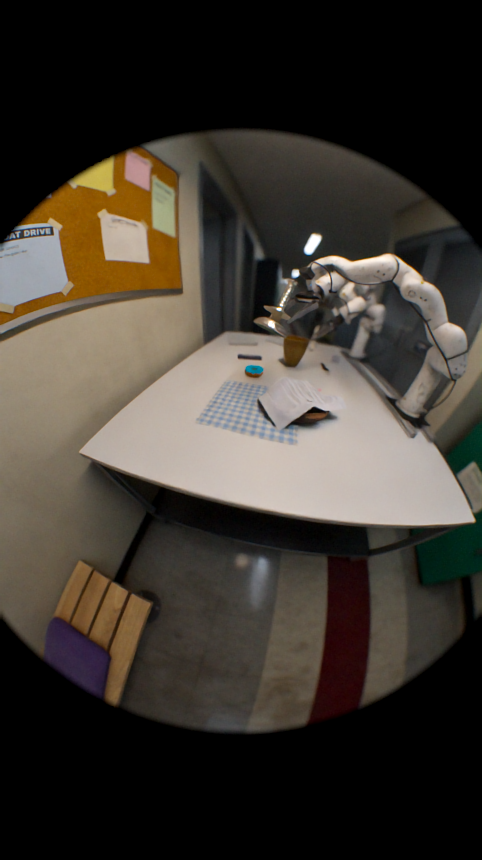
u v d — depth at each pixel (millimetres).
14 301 144
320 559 805
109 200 193
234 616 599
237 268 1593
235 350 1067
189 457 404
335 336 3735
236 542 886
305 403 462
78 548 425
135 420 500
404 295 325
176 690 277
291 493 343
